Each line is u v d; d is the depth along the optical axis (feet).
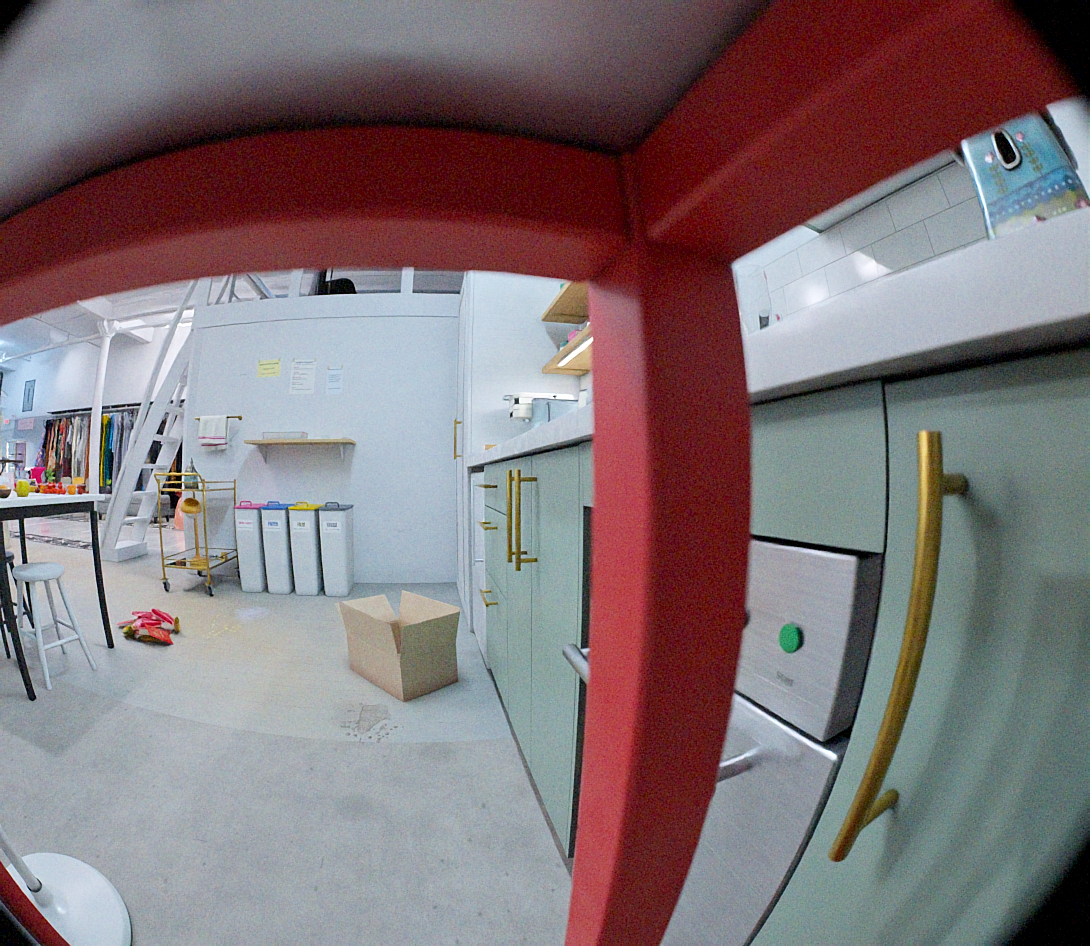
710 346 0.296
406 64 0.190
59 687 2.757
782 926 0.478
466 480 7.747
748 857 0.728
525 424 7.795
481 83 0.216
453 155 0.255
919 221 1.532
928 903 0.186
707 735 0.296
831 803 0.529
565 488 2.351
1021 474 0.291
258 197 0.221
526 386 7.807
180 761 2.660
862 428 0.608
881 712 0.490
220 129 0.203
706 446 0.293
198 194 0.207
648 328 0.284
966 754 0.287
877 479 0.576
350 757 3.539
